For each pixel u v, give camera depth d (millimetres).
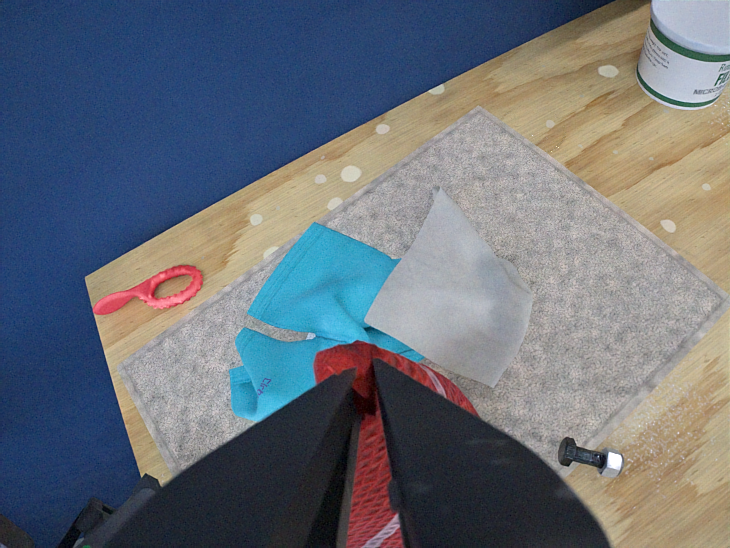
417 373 153
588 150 577
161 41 443
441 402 87
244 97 536
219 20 455
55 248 558
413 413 84
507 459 65
